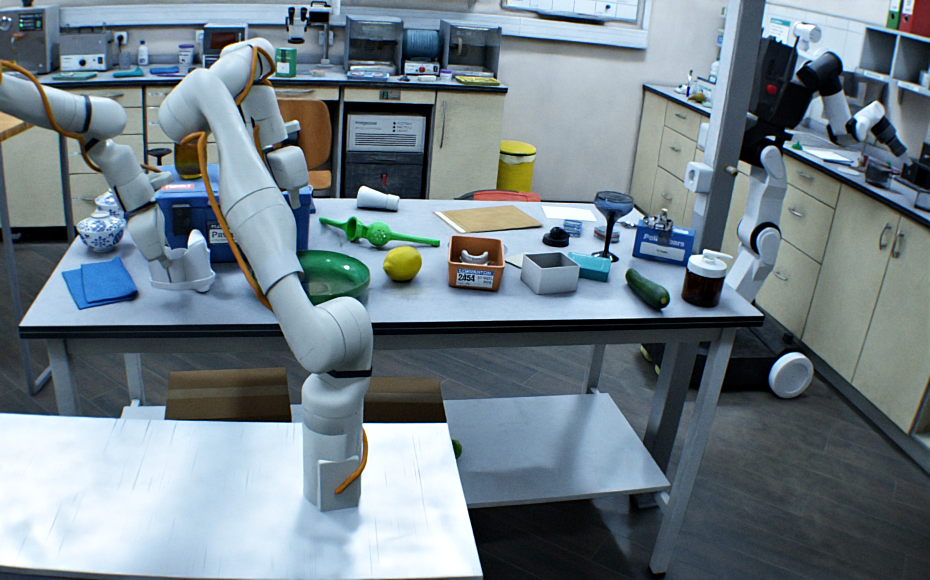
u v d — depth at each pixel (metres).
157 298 1.519
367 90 3.955
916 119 3.265
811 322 3.296
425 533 1.143
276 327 1.471
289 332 1.061
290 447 1.308
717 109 1.900
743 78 1.839
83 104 1.208
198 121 1.112
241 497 1.172
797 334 3.401
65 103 1.166
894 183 3.048
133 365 2.206
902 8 2.968
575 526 2.276
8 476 1.128
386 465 1.290
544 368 3.165
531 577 2.062
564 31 4.575
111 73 3.828
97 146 1.307
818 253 3.239
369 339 1.089
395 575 1.055
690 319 1.668
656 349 3.134
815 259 3.262
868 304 2.916
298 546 1.087
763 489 2.497
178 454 1.251
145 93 3.722
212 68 1.258
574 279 1.725
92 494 1.125
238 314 1.488
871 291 2.896
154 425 1.318
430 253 1.874
